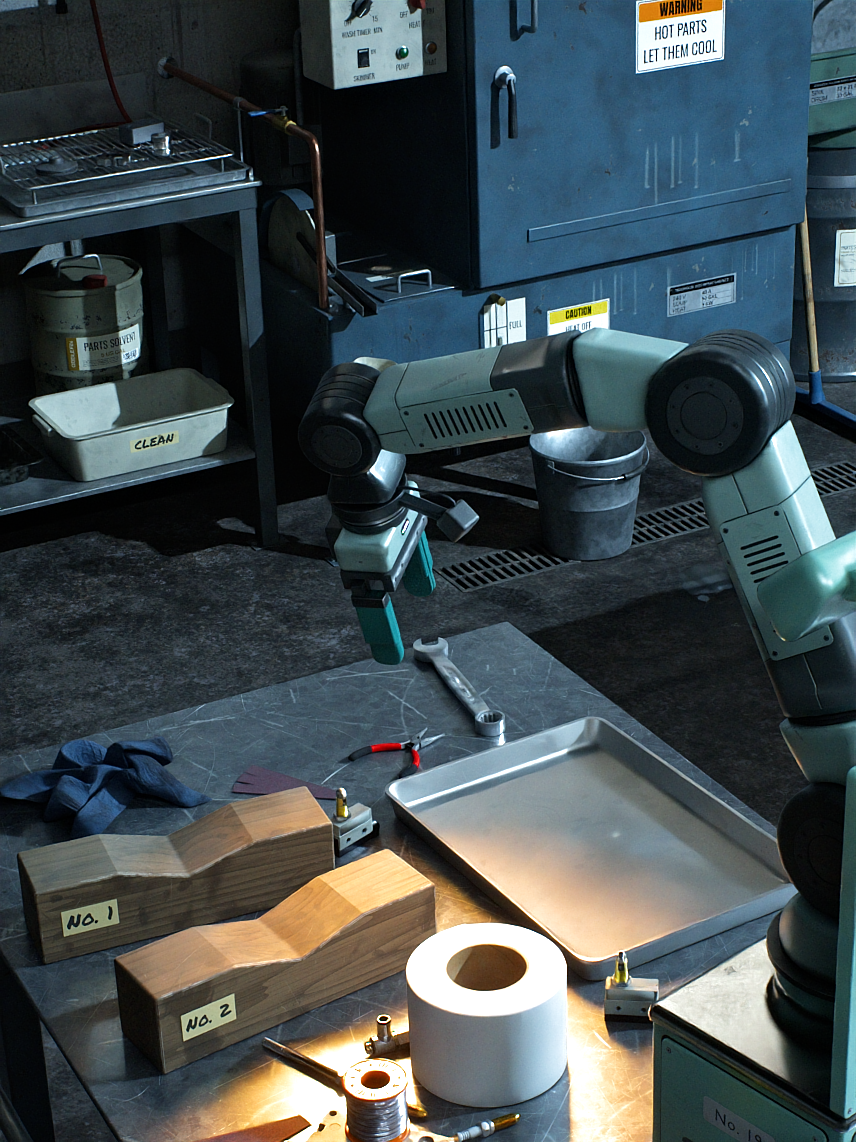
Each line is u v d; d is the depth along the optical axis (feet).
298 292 17.110
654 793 8.721
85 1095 11.723
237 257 16.848
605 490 17.002
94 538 18.053
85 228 16.095
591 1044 7.337
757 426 5.666
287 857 8.048
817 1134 5.776
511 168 16.664
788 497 5.735
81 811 8.558
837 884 5.923
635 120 17.017
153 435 17.113
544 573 17.161
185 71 18.222
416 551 6.734
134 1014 7.336
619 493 17.074
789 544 5.754
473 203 16.699
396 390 6.106
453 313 17.054
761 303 18.394
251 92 17.897
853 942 5.452
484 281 16.913
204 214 16.487
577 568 17.219
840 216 19.859
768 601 5.312
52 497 16.805
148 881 7.870
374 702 9.471
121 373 17.972
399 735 9.211
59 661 16.149
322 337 16.746
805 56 17.533
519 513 18.184
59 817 8.660
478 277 16.898
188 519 18.321
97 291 17.599
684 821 8.531
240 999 7.351
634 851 8.356
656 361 5.772
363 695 9.530
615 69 16.772
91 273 18.042
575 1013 7.489
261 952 7.427
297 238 17.210
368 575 6.452
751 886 8.120
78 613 16.838
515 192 16.756
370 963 7.635
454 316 17.068
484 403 5.991
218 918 8.040
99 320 17.715
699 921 7.738
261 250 18.103
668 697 15.335
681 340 18.152
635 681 15.558
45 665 16.101
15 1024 9.229
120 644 16.354
